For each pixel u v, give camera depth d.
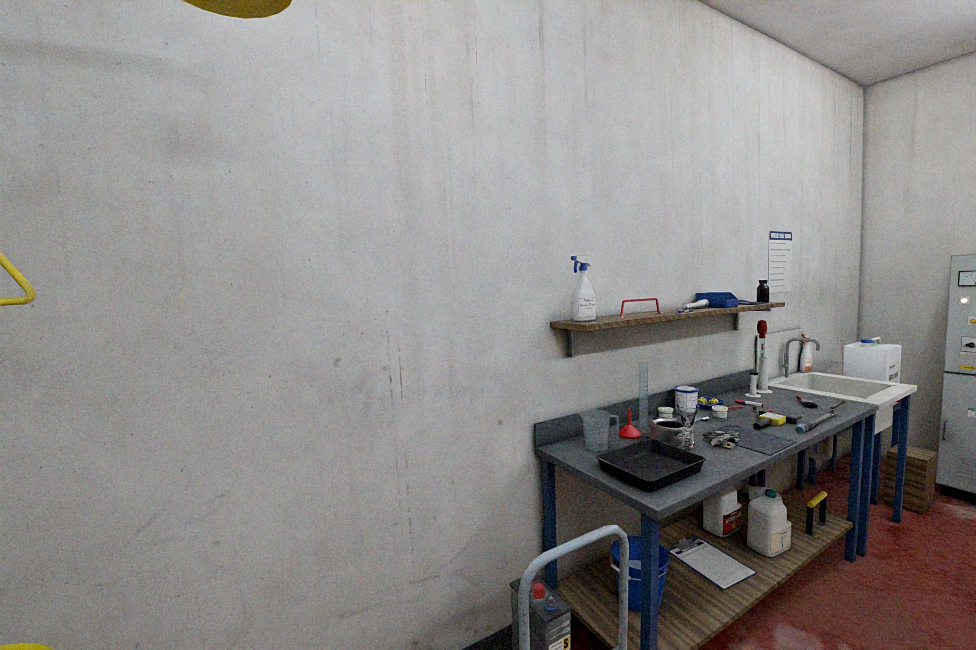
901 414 2.412
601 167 1.880
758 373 2.420
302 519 1.338
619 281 1.978
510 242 1.665
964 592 1.886
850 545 2.154
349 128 1.338
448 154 1.512
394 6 1.383
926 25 2.381
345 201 1.346
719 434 1.754
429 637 1.591
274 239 1.251
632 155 1.973
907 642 1.653
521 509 1.772
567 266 1.816
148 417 1.123
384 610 1.494
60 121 0.996
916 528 2.396
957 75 2.761
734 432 1.711
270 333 1.261
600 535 1.079
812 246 2.913
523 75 1.649
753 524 1.963
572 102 1.777
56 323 1.017
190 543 1.187
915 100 2.964
